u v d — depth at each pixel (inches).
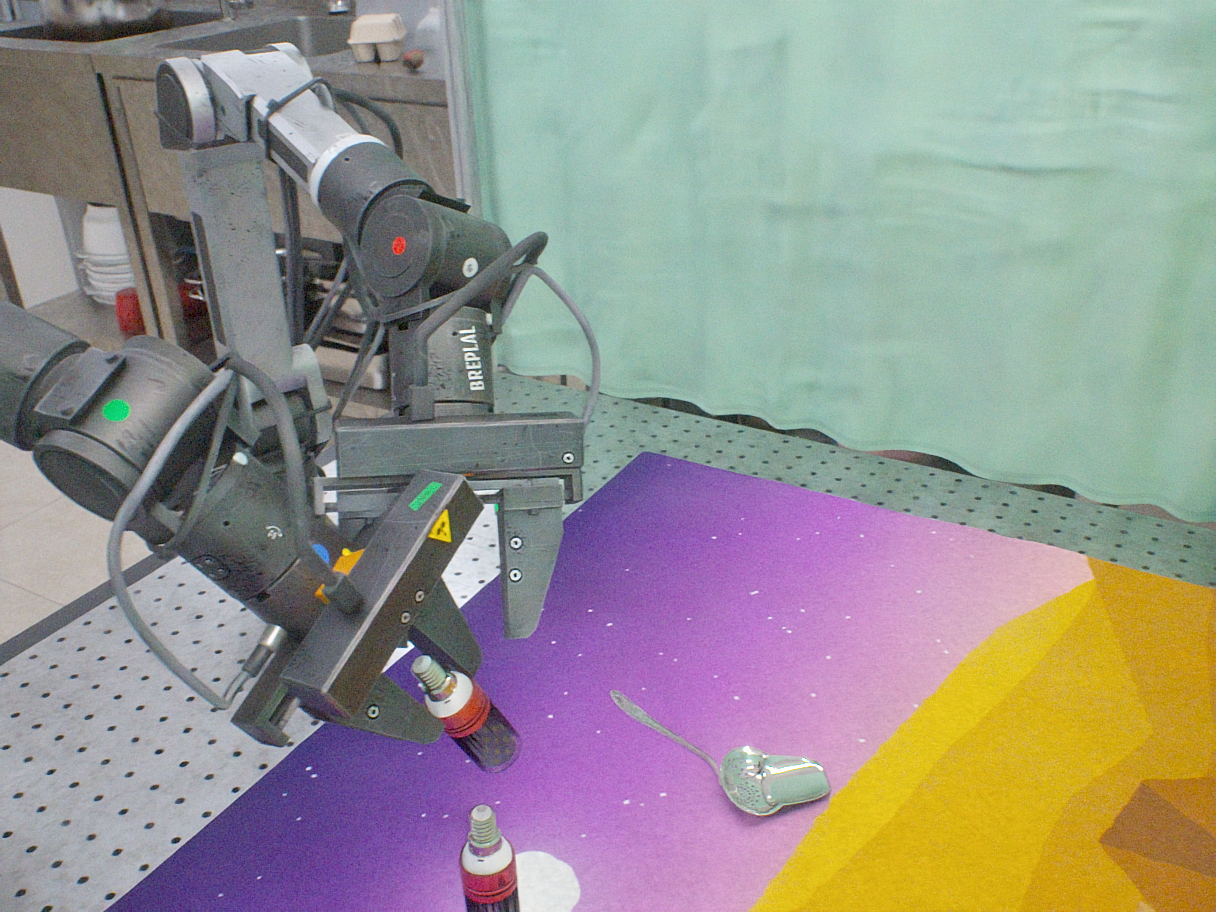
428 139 81.65
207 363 106.24
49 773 31.32
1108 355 39.27
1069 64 35.96
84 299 123.05
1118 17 35.04
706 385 48.56
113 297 121.39
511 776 30.10
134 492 19.67
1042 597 36.11
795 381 46.43
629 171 45.98
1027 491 42.30
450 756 30.92
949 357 42.91
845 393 45.04
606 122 45.28
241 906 26.78
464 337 25.09
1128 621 35.00
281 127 28.37
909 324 43.01
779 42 40.83
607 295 48.76
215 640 36.15
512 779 30.00
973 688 32.44
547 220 49.73
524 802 29.29
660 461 45.09
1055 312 39.59
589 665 34.02
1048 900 26.07
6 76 102.70
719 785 29.61
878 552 38.83
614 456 45.92
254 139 29.69
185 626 36.87
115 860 28.36
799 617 35.73
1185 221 36.37
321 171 27.05
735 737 31.16
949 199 40.39
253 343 36.29
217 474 21.12
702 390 48.98
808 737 30.94
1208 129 35.02
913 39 38.28
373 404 97.03
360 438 22.08
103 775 31.01
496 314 26.78
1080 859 27.06
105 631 36.84
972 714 31.55
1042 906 25.93
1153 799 28.59
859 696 32.28
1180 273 37.17
